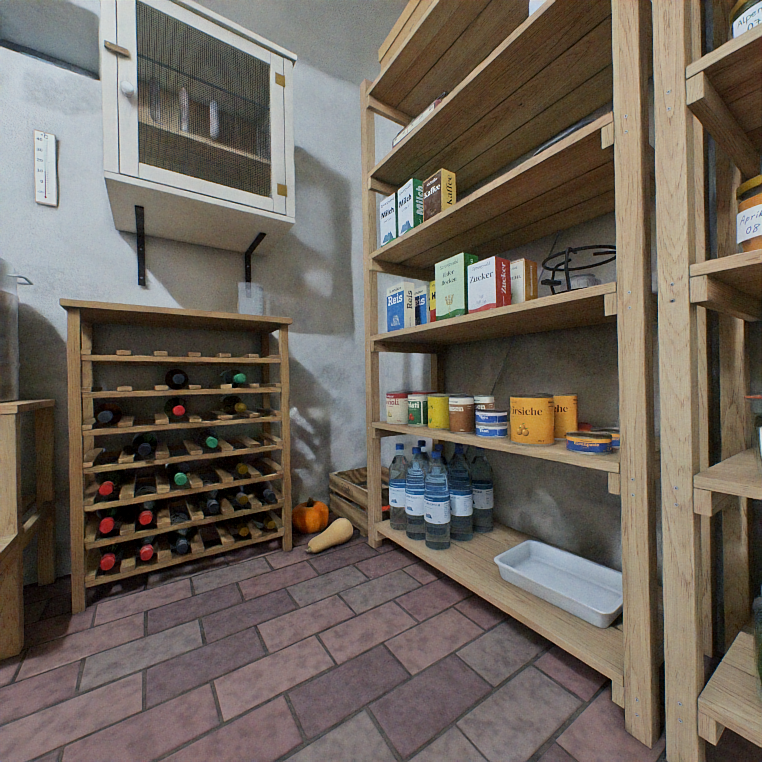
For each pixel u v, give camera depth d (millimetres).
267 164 1241
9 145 1165
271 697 734
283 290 1670
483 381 1423
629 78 626
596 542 1065
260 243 1463
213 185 1134
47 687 766
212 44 1145
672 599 586
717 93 586
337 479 1678
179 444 1431
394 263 1415
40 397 1201
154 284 1384
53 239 1223
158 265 1390
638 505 625
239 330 1507
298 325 1712
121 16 1004
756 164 740
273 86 1246
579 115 1060
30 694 749
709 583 811
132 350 1344
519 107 1024
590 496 1077
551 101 1004
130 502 1088
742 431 762
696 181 819
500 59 869
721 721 538
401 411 1287
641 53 621
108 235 1306
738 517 770
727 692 570
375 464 1379
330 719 681
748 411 769
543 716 679
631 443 632
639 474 623
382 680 768
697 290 555
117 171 996
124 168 1004
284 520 1354
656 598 632
